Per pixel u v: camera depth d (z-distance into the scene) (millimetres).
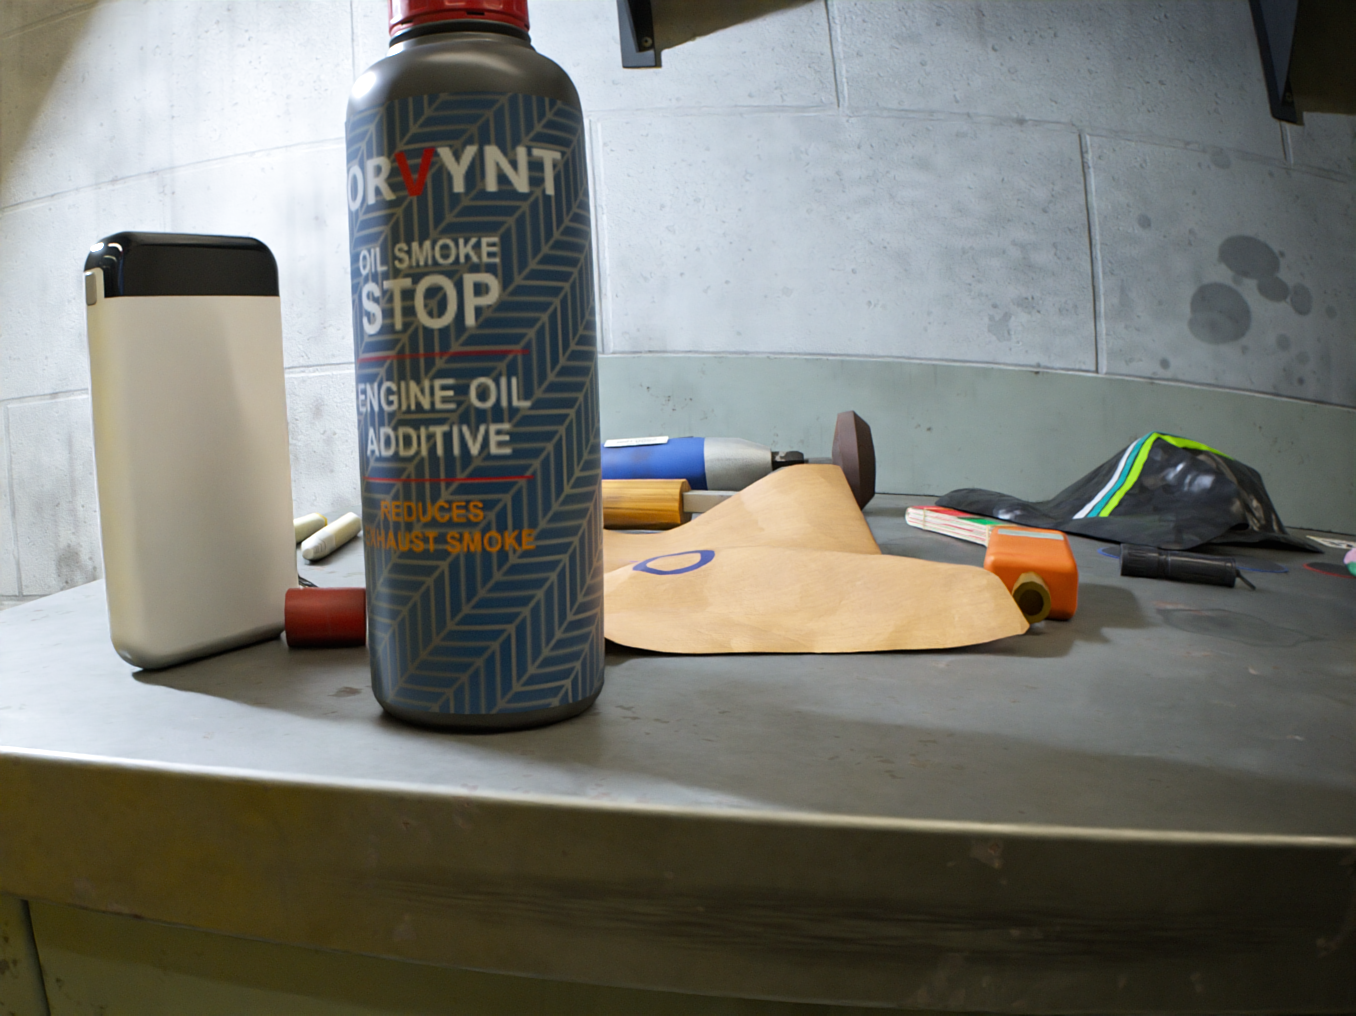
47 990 345
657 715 261
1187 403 676
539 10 791
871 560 353
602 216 828
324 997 306
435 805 222
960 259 740
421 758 239
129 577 312
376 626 261
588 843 213
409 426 237
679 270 820
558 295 231
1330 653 293
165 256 301
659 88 781
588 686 259
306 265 920
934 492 769
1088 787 198
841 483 504
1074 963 185
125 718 279
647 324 841
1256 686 259
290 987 309
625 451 696
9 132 979
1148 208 668
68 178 972
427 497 240
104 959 331
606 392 836
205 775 239
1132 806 186
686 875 208
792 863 200
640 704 271
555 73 221
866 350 787
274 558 352
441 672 249
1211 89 612
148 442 308
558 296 231
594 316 245
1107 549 506
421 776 228
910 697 266
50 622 414
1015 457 740
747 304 810
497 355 229
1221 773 198
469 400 231
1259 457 662
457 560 241
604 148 810
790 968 206
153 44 906
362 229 234
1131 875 177
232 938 311
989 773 210
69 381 1029
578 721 260
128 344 297
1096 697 258
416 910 230
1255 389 673
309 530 596
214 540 332
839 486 502
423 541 243
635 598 381
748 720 254
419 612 248
